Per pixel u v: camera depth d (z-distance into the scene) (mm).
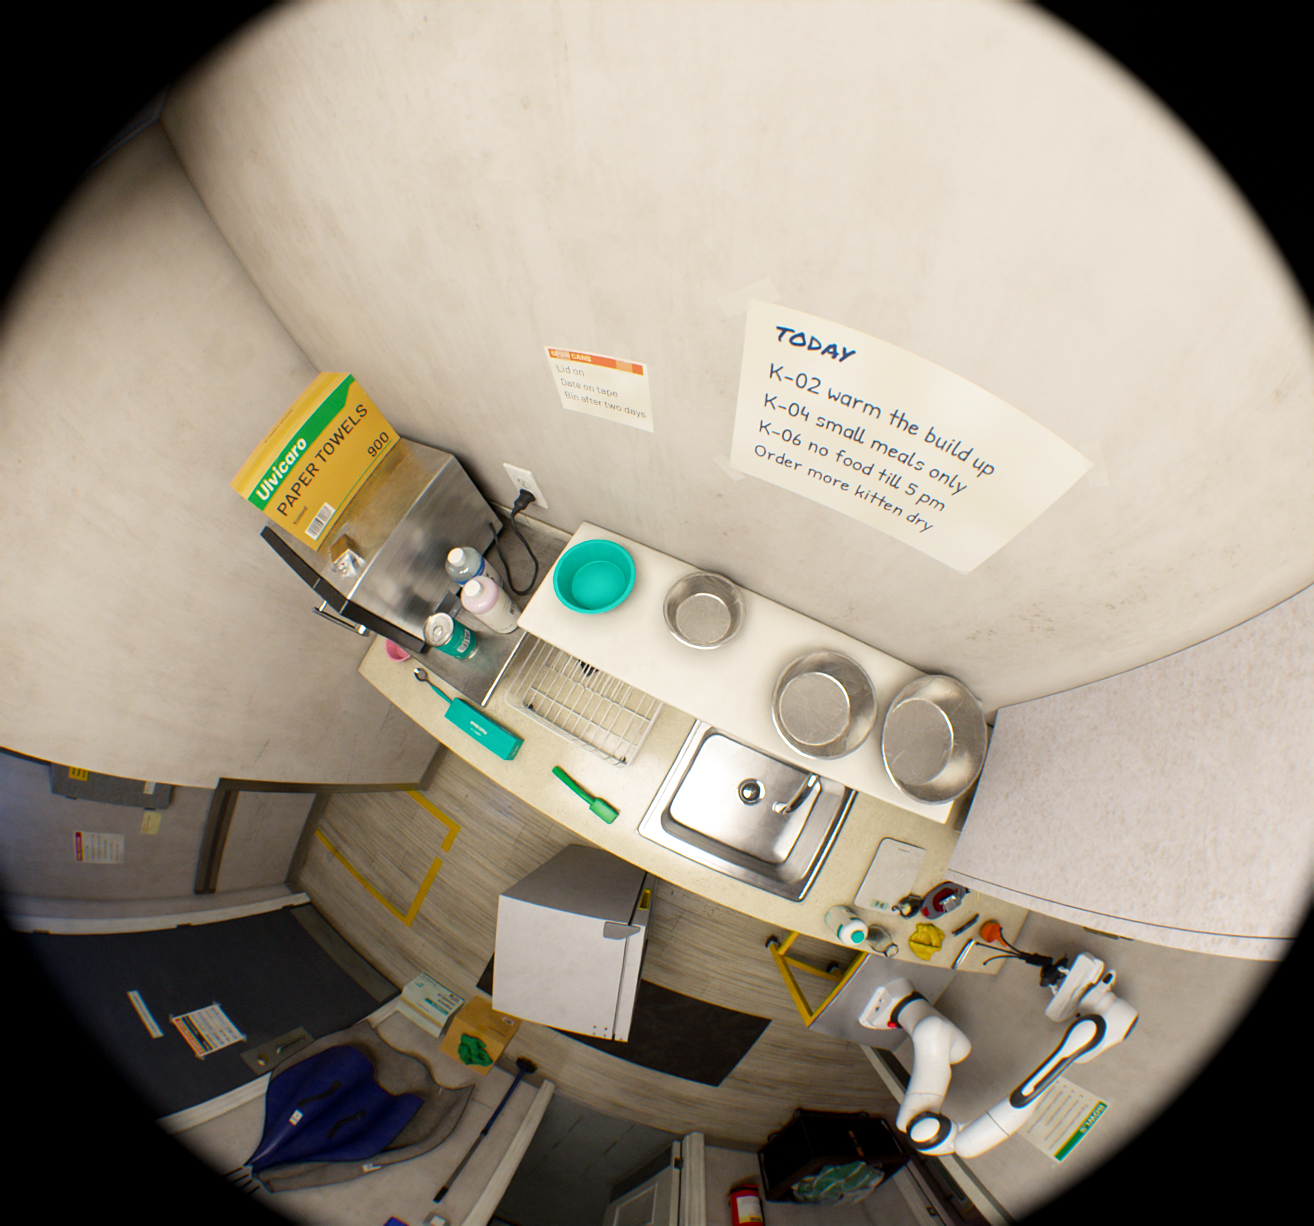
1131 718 253
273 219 223
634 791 1029
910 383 235
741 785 1166
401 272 320
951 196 101
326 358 584
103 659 320
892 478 326
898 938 788
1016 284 123
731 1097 1092
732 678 634
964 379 203
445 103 113
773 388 310
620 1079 1194
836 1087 1032
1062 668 376
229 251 274
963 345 183
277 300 421
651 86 101
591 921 941
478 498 797
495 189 202
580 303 307
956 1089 369
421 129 136
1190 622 170
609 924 928
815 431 329
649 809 1005
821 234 169
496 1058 1077
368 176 182
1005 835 393
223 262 279
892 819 934
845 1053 1149
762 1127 941
